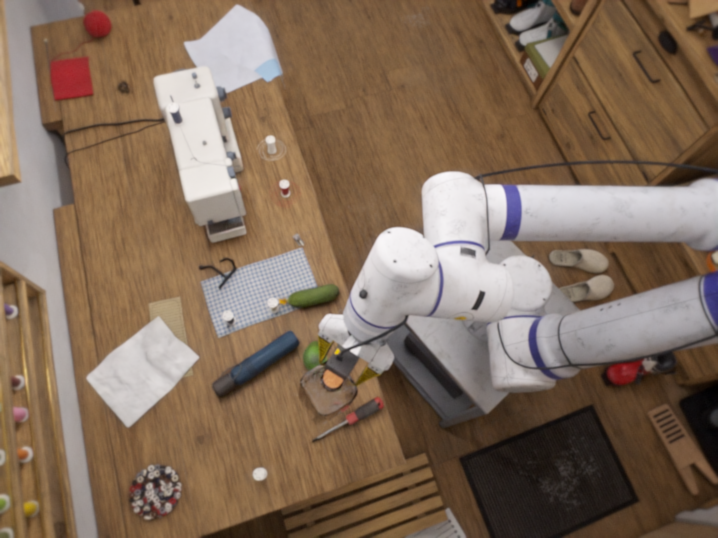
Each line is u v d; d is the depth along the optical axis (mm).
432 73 2721
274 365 1362
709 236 884
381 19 2838
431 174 2490
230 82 1689
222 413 1308
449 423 1908
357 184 2442
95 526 1197
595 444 2069
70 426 1220
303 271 1463
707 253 1909
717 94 1614
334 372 846
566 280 2333
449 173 882
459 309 813
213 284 1431
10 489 818
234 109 1652
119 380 1311
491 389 1519
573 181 2532
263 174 1571
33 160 1450
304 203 1544
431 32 2828
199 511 1222
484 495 1971
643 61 1902
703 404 2161
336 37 2768
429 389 1962
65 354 1306
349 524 1907
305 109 2580
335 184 2434
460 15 2890
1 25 963
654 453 2076
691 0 1714
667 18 1711
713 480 2014
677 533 1844
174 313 1393
